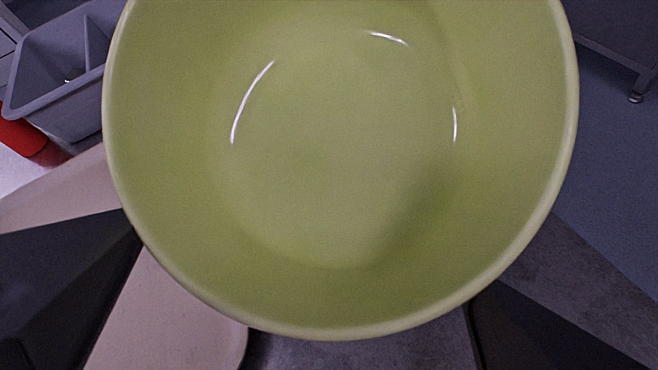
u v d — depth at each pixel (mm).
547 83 79
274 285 96
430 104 126
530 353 75
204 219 106
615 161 1271
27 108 542
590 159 1300
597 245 1132
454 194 116
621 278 299
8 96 584
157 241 83
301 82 132
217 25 111
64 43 759
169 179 101
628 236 1123
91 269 65
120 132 87
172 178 102
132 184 86
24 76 645
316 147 130
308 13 126
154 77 98
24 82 634
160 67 100
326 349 329
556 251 325
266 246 120
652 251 1082
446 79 122
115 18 769
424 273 90
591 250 317
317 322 79
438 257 94
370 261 117
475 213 96
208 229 104
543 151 77
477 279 73
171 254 83
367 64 129
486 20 94
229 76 128
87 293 66
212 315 372
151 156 97
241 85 132
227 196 126
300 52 132
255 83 133
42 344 54
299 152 131
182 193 104
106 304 78
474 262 78
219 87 127
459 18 103
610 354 78
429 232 115
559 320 87
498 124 100
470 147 116
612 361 75
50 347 57
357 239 126
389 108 127
